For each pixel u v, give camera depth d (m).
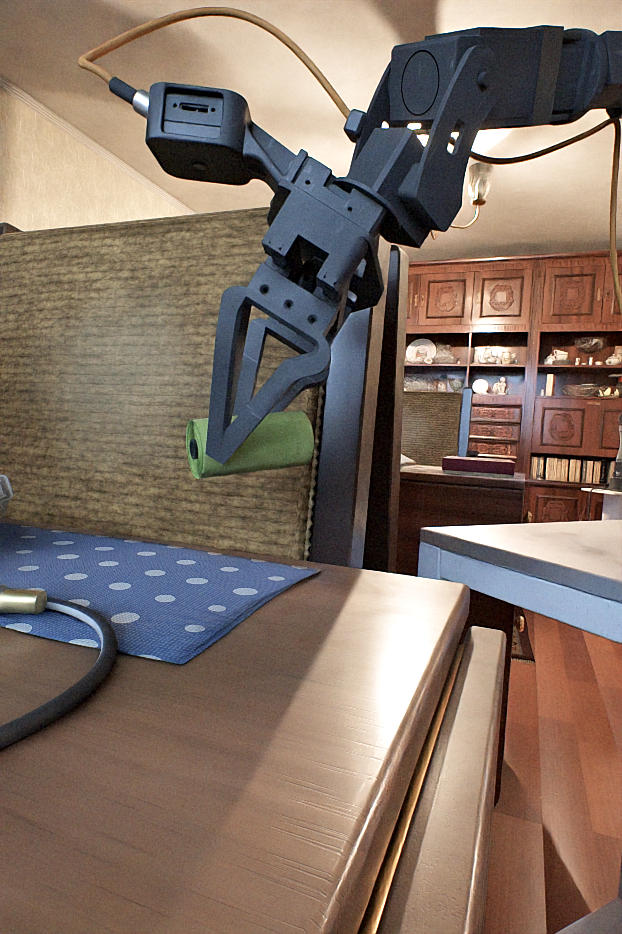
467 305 4.725
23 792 0.115
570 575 0.450
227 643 0.202
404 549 1.165
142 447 0.473
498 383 4.770
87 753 0.130
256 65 2.541
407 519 1.160
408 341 5.268
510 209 3.933
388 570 0.624
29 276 0.535
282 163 0.280
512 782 1.359
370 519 0.620
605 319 4.359
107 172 3.470
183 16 0.296
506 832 1.182
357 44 2.368
